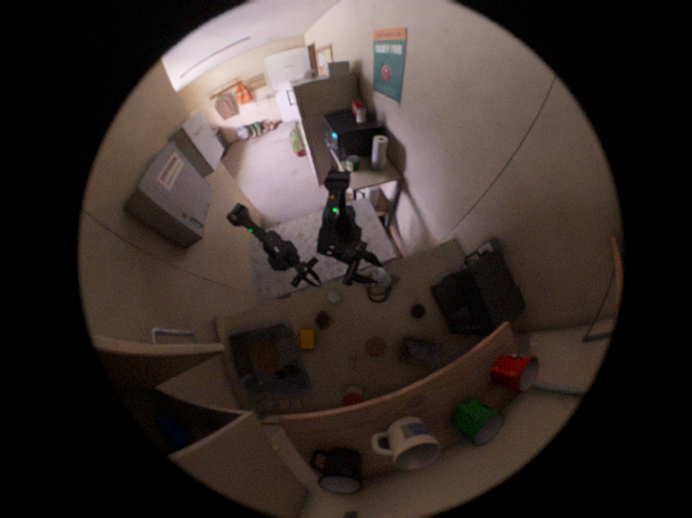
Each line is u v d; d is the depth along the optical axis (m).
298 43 1.373
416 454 0.127
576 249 0.163
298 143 2.188
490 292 0.400
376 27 0.322
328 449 0.179
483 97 0.276
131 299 0.209
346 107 1.208
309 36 1.062
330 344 0.670
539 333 0.314
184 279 0.570
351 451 0.168
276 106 2.844
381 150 1.014
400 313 0.707
